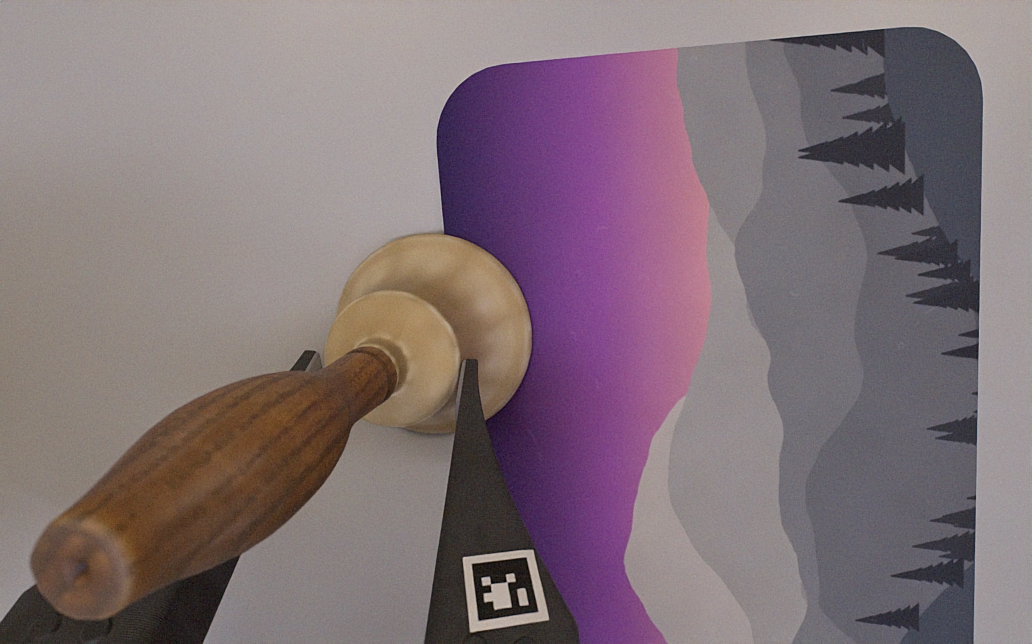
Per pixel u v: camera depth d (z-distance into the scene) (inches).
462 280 7.54
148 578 2.39
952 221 8.01
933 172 7.94
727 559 8.70
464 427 5.37
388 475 8.89
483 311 7.46
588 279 8.27
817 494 8.53
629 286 8.26
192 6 8.17
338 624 9.22
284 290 8.60
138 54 8.27
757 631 8.82
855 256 8.11
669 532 8.68
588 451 8.57
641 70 7.91
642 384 8.43
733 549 8.68
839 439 8.42
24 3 8.24
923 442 8.39
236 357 8.75
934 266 8.09
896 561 8.61
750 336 8.29
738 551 8.68
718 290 8.23
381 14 8.09
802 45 7.80
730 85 7.89
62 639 3.49
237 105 8.31
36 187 8.55
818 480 8.51
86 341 8.80
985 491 8.61
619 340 8.36
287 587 9.17
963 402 8.30
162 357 8.79
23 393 8.94
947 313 8.16
